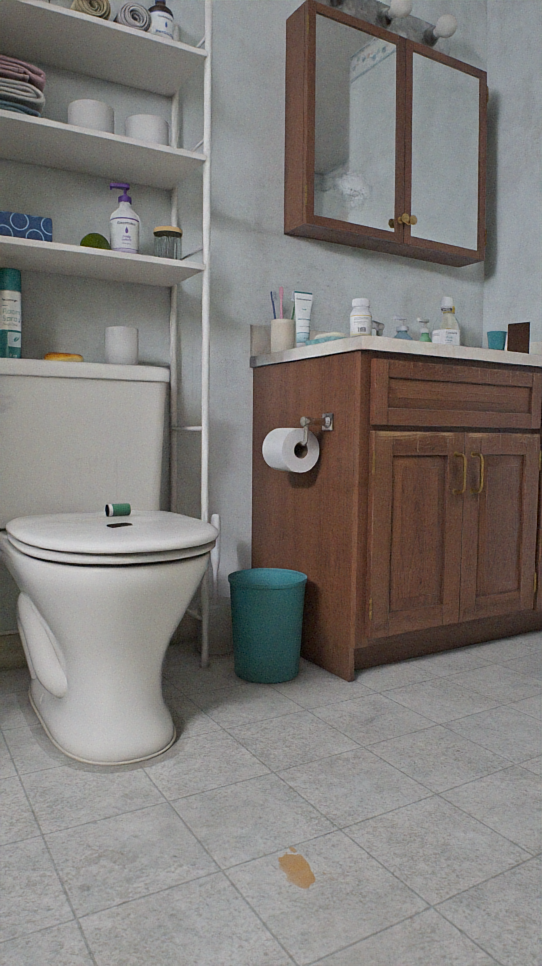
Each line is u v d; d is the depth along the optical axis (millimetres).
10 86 1428
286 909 833
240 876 898
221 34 1884
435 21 2285
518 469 1840
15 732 1327
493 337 2043
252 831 1005
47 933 781
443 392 1673
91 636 1165
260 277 2004
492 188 2428
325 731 1357
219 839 983
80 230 1727
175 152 1587
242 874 902
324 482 1700
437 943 773
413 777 1171
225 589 2017
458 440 1710
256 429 2001
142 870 906
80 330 1746
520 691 1574
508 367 1816
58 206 1694
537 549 1915
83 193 1723
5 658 1693
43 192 1672
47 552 1109
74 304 1733
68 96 1684
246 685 1606
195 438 1934
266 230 2004
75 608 1134
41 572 1136
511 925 801
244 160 1950
